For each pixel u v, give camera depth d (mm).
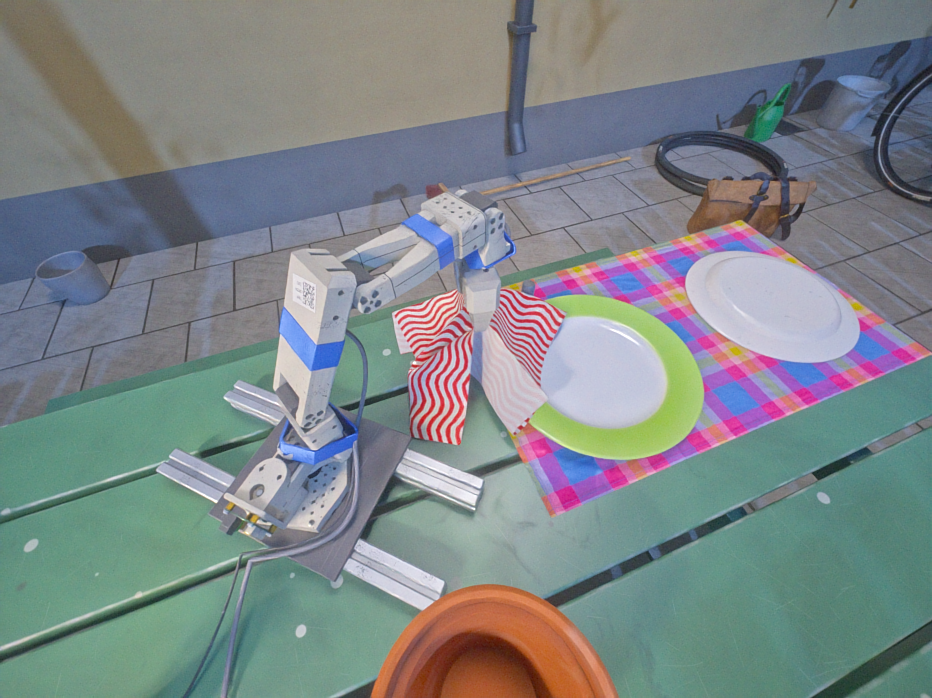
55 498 445
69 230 1690
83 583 389
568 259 1134
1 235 1616
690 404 477
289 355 304
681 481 442
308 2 1422
